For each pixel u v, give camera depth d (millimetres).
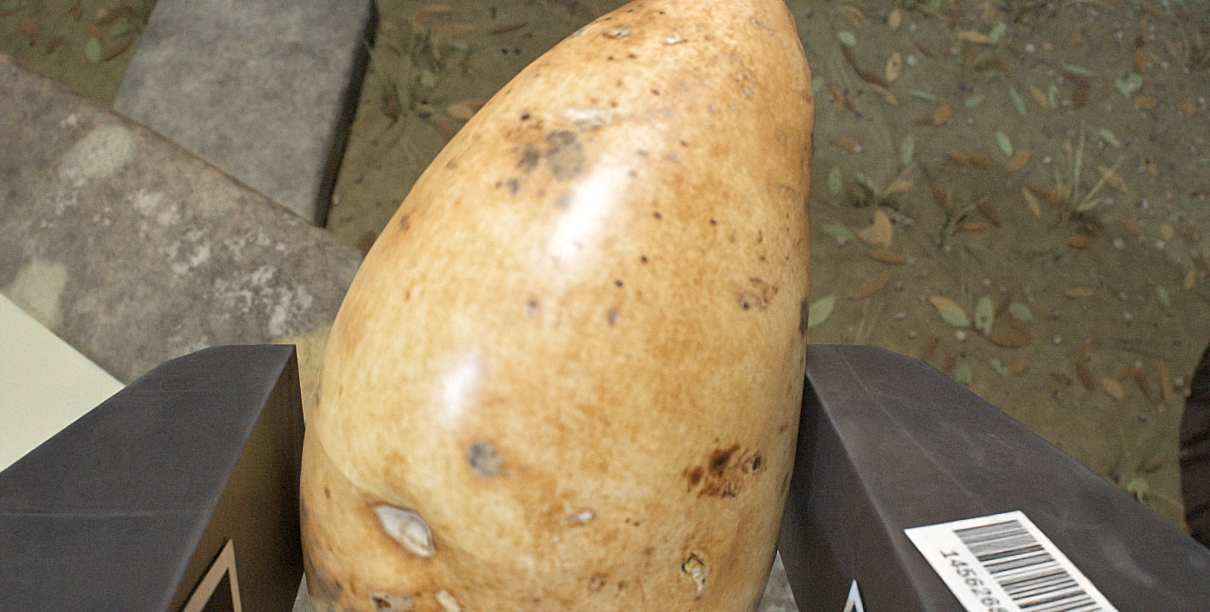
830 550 100
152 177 341
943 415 103
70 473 87
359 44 1222
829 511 101
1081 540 81
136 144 347
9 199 334
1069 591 74
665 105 92
